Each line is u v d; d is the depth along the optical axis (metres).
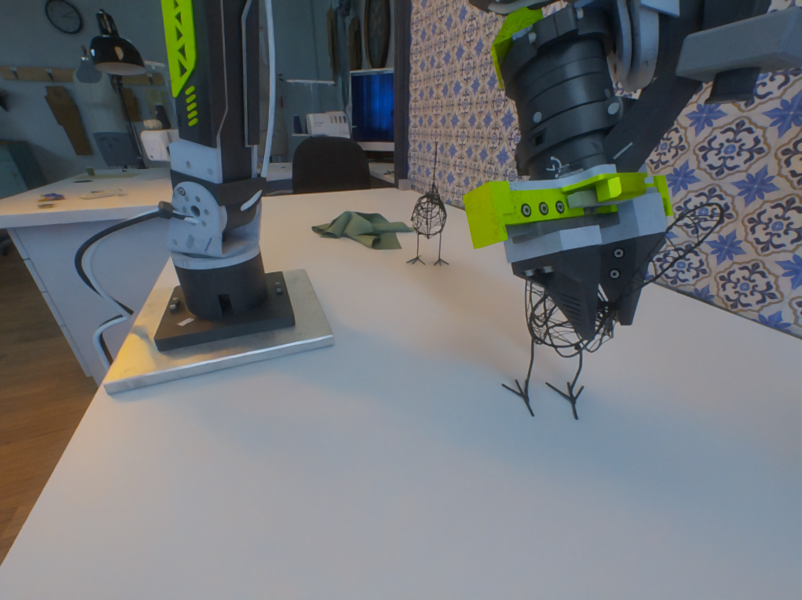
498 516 0.219
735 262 0.443
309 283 0.505
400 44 1.098
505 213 0.183
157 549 0.204
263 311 0.400
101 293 0.363
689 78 0.172
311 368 0.352
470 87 0.882
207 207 0.334
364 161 1.653
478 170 0.897
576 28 0.193
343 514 0.220
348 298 0.492
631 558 0.198
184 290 0.383
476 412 0.297
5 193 3.944
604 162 0.204
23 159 4.026
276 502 0.228
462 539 0.207
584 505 0.225
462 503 0.226
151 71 4.303
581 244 0.195
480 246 0.193
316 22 4.573
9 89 3.938
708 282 0.477
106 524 0.217
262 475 0.245
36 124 4.133
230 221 0.352
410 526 0.214
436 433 0.277
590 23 0.199
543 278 0.225
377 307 0.467
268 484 0.239
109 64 1.463
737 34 0.145
